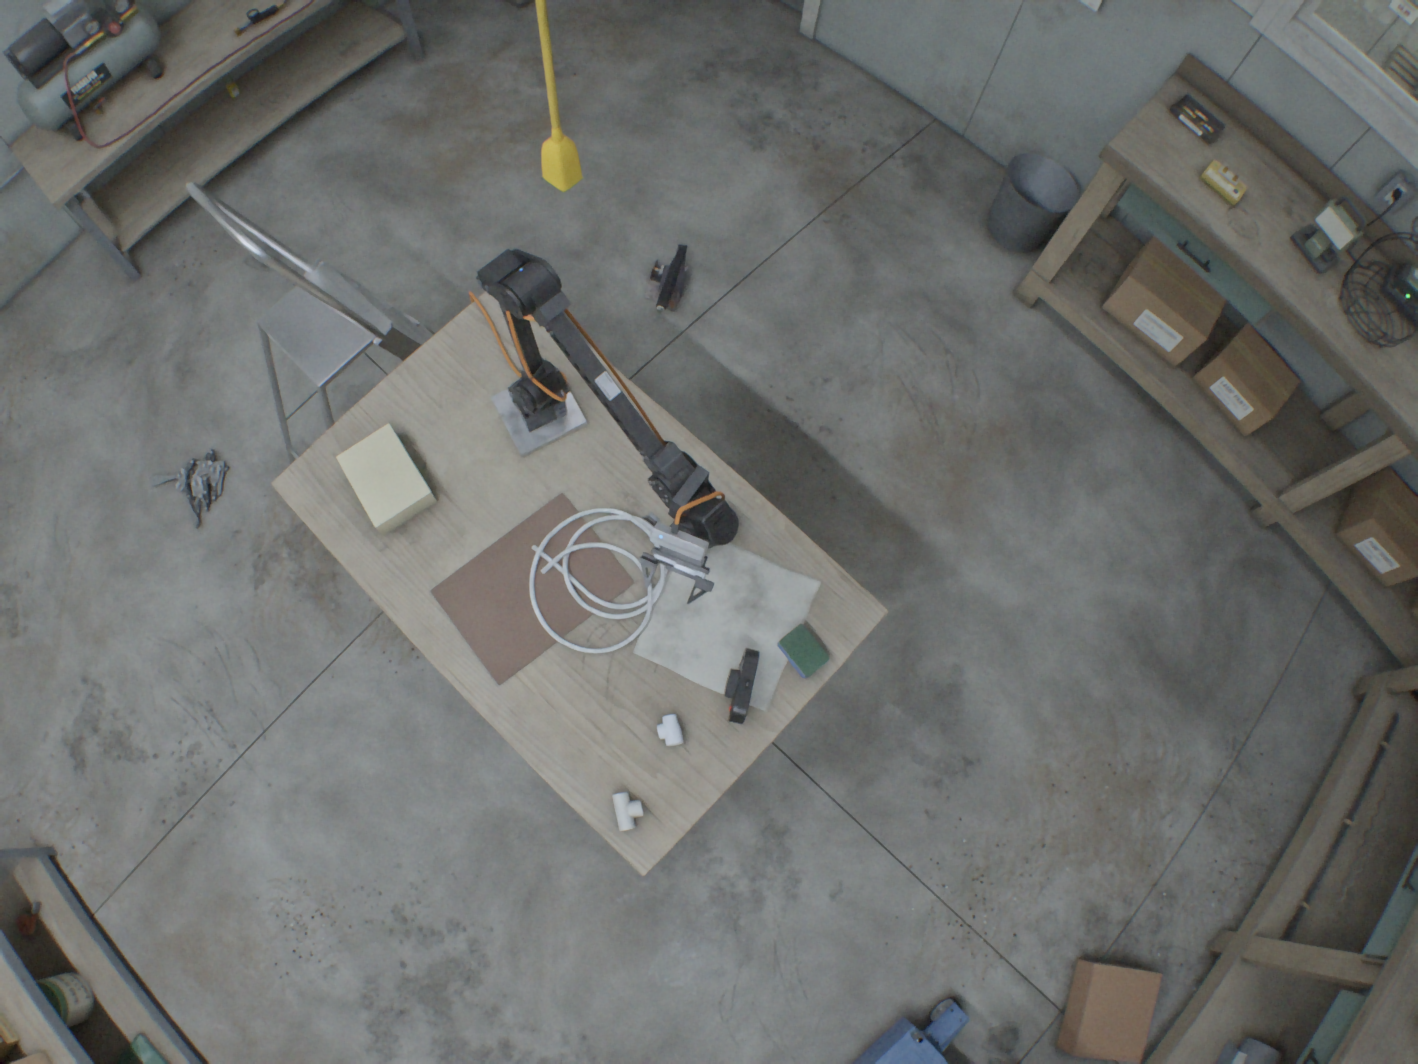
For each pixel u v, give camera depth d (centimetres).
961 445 270.5
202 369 277.7
